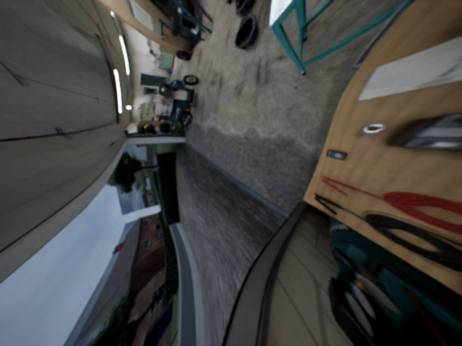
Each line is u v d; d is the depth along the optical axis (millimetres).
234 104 2096
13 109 963
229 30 2034
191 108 3346
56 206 803
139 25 2842
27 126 994
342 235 541
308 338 502
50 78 1206
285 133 1368
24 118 991
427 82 325
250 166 1871
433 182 328
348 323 429
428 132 276
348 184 406
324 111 976
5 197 741
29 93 1048
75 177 965
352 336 431
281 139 1419
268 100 1528
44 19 1408
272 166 1542
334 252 456
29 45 1177
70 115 1272
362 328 414
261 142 1681
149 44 5640
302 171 1196
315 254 723
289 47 738
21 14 1242
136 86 5876
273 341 474
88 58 1788
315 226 918
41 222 745
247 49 1707
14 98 981
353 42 855
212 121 2726
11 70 1016
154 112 6843
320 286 612
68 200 850
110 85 2318
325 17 974
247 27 1614
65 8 2110
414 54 337
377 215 375
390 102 348
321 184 475
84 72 1615
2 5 1160
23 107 1000
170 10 2757
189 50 3783
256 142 1755
